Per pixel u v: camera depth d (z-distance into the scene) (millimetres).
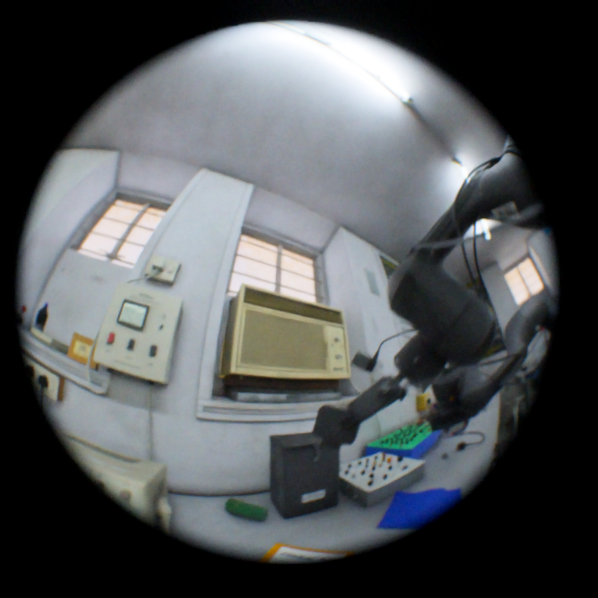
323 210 1375
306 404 640
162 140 769
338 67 448
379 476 340
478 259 1661
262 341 814
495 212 111
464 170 740
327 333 970
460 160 747
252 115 739
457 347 153
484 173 104
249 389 736
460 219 147
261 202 1283
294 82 559
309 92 612
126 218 950
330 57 395
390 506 208
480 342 129
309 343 894
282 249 1563
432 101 464
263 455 479
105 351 330
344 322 1074
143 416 367
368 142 854
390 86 481
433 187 1031
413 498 207
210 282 703
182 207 794
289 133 852
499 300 1529
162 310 477
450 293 166
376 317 1151
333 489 317
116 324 380
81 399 261
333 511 256
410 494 231
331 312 1079
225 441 454
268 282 1236
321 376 827
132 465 159
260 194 1238
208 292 680
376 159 950
